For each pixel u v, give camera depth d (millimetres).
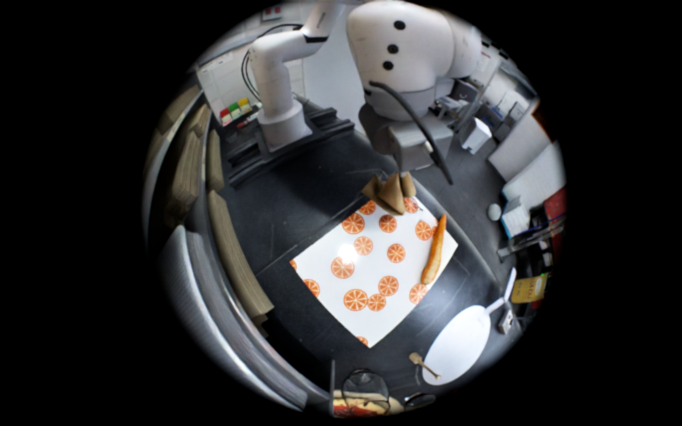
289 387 53
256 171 315
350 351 177
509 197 1464
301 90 673
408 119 120
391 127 123
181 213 123
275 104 235
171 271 59
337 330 199
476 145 1944
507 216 1223
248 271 213
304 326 195
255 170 304
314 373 126
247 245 250
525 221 956
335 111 435
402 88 85
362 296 236
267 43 106
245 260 228
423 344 184
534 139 867
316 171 353
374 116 136
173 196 101
